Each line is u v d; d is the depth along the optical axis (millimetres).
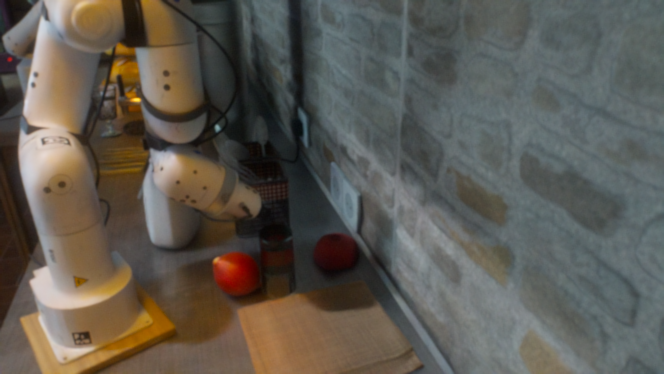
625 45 349
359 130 914
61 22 567
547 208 458
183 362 699
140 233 1021
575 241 424
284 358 698
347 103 978
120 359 702
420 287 756
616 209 377
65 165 620
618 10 357
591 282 410
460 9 551
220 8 1152
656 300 358
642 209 360
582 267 415
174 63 640
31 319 763
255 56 2020
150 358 707
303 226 1041
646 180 350
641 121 351
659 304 357
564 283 448
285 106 1574
